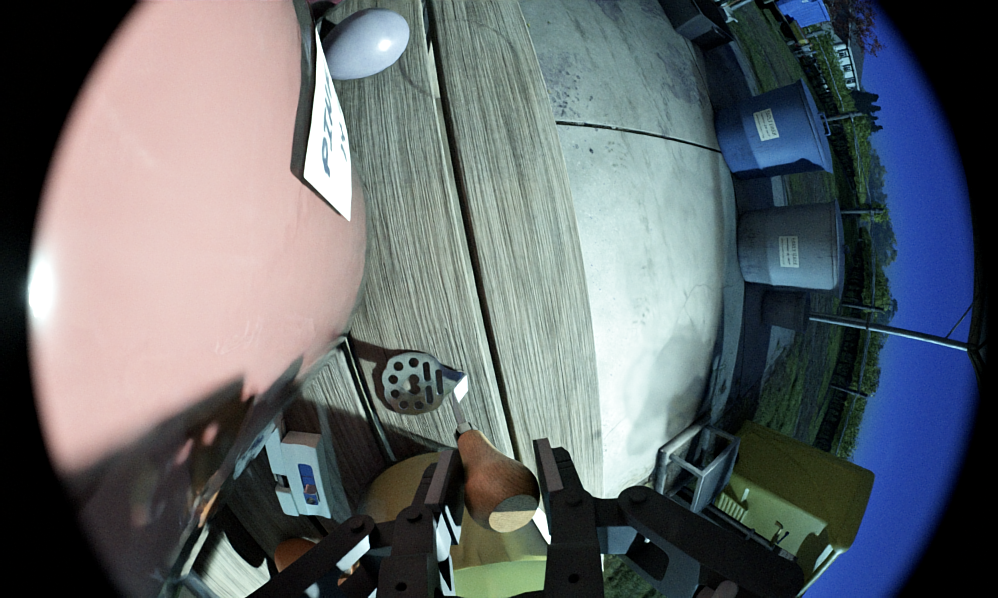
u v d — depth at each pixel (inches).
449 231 8.40
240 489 6.40
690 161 44.04
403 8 6.38
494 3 7.49
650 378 45.22
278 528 7.01
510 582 4.54
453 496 3.54
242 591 3.91
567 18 31.85
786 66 91.09
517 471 3.74
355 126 6.88
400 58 6.88
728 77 50.42
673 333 46.06
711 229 47.86
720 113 44.93
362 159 7.16
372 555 2.32
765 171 42.21
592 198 36.90
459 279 8.69
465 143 8.19
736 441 43.45
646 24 37.79
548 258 9.67
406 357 8.32
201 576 2.58
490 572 4.30
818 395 151.86
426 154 7.81
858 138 119.03
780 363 75.61
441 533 2.82
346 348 8.27
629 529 2.35
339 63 5.11
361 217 5.88
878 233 1492.77
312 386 7.44
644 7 37.30
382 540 2.49
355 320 7.74
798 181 76.47
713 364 53.17
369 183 7.36
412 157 7.68
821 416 206.98
